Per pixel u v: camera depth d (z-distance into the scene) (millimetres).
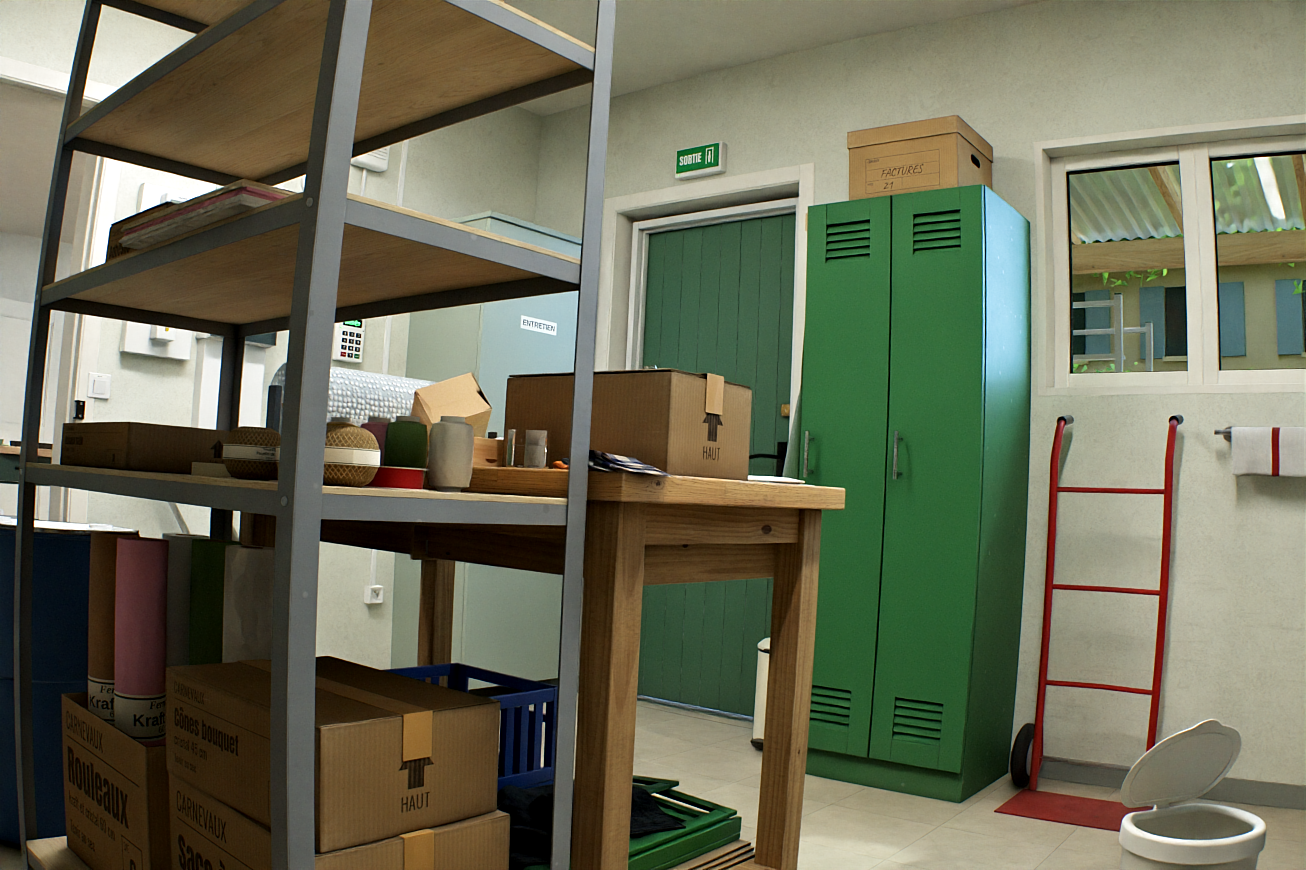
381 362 3996
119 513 3135
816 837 2441
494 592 3860
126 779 1443
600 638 1391
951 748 2749
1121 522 2916
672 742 3436
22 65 2801
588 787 1383
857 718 2948
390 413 2135
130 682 1541
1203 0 2804
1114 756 2849
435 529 1758
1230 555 2689
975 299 2823
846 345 3082
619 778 1386
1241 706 2617
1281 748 2522
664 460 1486
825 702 3025
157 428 1482
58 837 1665
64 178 1707
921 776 2817
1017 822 2535
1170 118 2877
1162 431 2855
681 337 4239
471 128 4345
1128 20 2970
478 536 1686
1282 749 2520
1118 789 2812
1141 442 2895
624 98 4362
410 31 1316
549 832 1566
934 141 3018
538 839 1546
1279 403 2627
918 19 3428
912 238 2963
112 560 1639
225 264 1421
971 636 2750
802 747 1777
